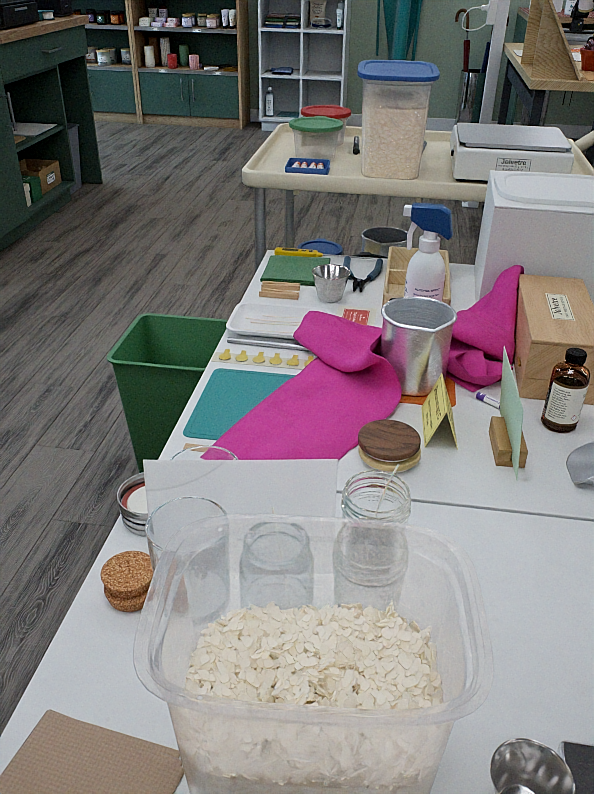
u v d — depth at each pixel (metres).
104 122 5.806
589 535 0.790
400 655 0.487
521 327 1.071
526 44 3.005
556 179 1.259
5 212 3.305
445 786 0.552
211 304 2.967
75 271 3.231
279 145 1.726
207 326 1.975
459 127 1.565
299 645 0.503
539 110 2.791
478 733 0.590
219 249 3.491
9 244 3.482
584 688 0.628
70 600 1.635
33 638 1.545
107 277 3.181
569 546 0.775
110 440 2.156
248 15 5.521
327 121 1.623
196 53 5.714
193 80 5.525
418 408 0.999
